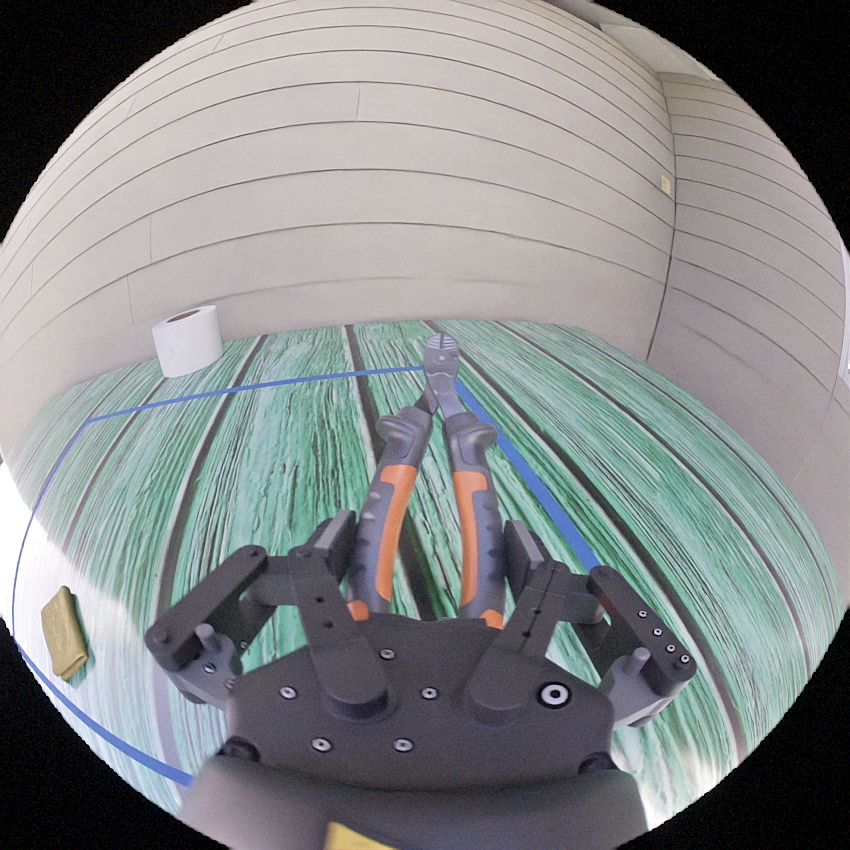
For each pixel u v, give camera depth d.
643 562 0.199
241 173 0.436
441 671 0.051
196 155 0.343
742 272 0.553
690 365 0.977
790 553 0.138
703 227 0.651
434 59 0.327
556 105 0.460
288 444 0.312
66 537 0.135
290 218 0.560
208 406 0.369
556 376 0.502
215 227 0.497
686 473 0.294
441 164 0.571
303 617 0.057
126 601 0.126
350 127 0.451
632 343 1.139
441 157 0.558
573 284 0.886
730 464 0.309
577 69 0.320
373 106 0.420
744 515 0.220
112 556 0.152
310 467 0.285
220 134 0.331
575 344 0.688
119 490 0.216
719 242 0.604
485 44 0.277
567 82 0.380
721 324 0.756
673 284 0.947
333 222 0.601
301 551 0.090
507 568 0.119
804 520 0.167
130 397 0.388
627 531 0.229
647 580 0.183
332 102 0.383
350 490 0.265
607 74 0.301
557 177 0.642
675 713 0.076
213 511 0.225
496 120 0.500
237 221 0.513
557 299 0.910
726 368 0.781
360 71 0.325
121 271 0.423
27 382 0.317
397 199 0.610
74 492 0.187
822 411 0.277
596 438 0.351
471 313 0.859
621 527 0.233
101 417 0.328
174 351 0.425
